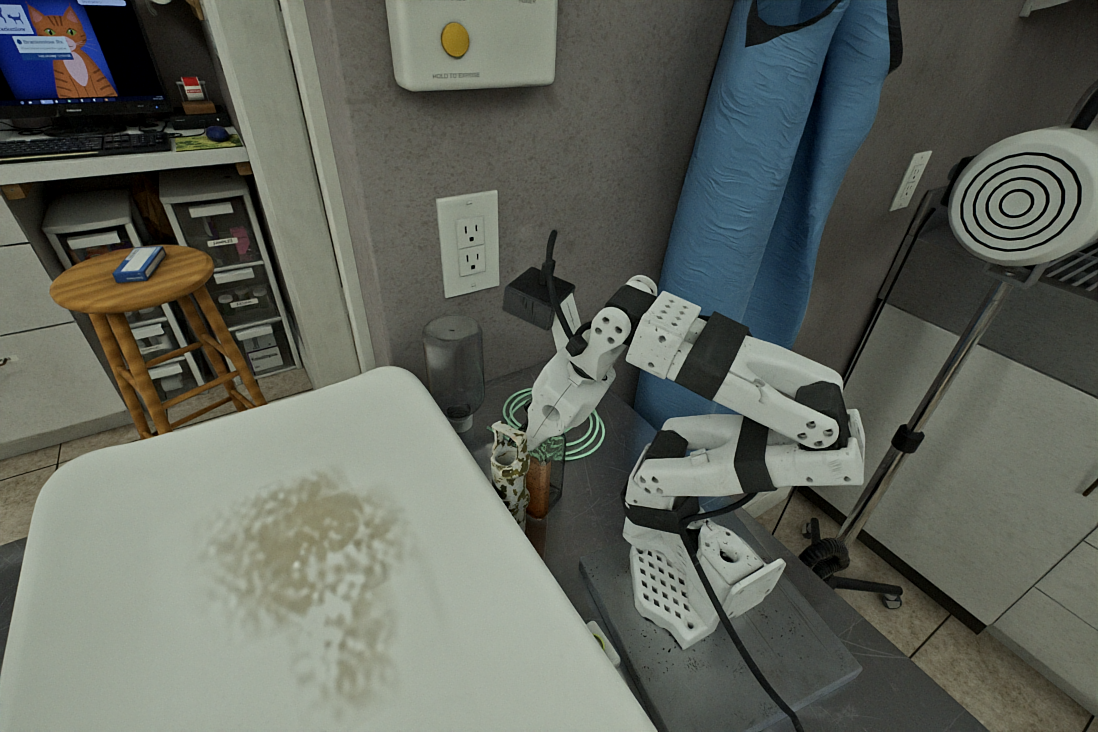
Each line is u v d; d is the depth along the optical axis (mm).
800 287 744
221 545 386
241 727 294
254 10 1157
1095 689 1146
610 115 590
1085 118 652
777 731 364
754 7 501
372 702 307
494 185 556
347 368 1760
